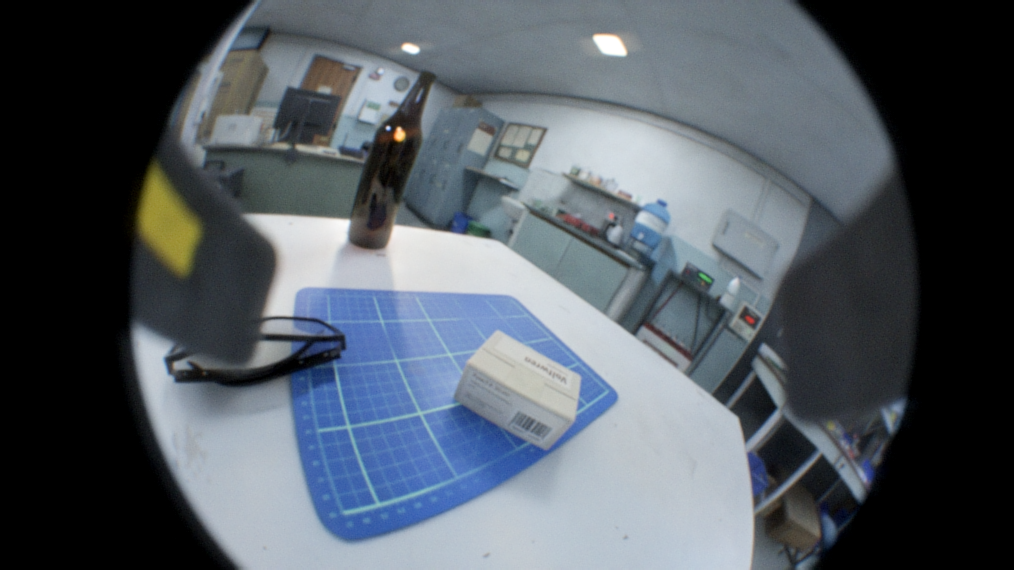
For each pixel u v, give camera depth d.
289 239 0.222
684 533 0.103
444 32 1.469
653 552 0.089
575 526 0.107
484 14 1.108
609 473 0.156
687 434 0.236
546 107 2.536
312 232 0.267
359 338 0.169
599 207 2.250
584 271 1.809
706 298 1.700
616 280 1.664
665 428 0.235
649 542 0.097
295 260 0.200
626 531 0.107
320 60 1.476
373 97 2.529
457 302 0.294
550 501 0.121
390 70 2.394
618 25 0.854
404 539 0.067
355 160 1.214
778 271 1.272
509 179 2.918
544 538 0.095
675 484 0.156
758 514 0.657
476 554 0.075
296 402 0.094
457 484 0.109
